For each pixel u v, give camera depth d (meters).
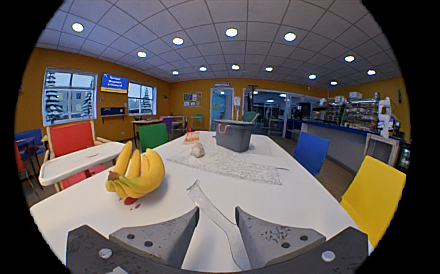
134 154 0.258
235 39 1.746
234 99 4.581
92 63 1.385
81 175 0.345
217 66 3.281
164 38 1.620
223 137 0.543
